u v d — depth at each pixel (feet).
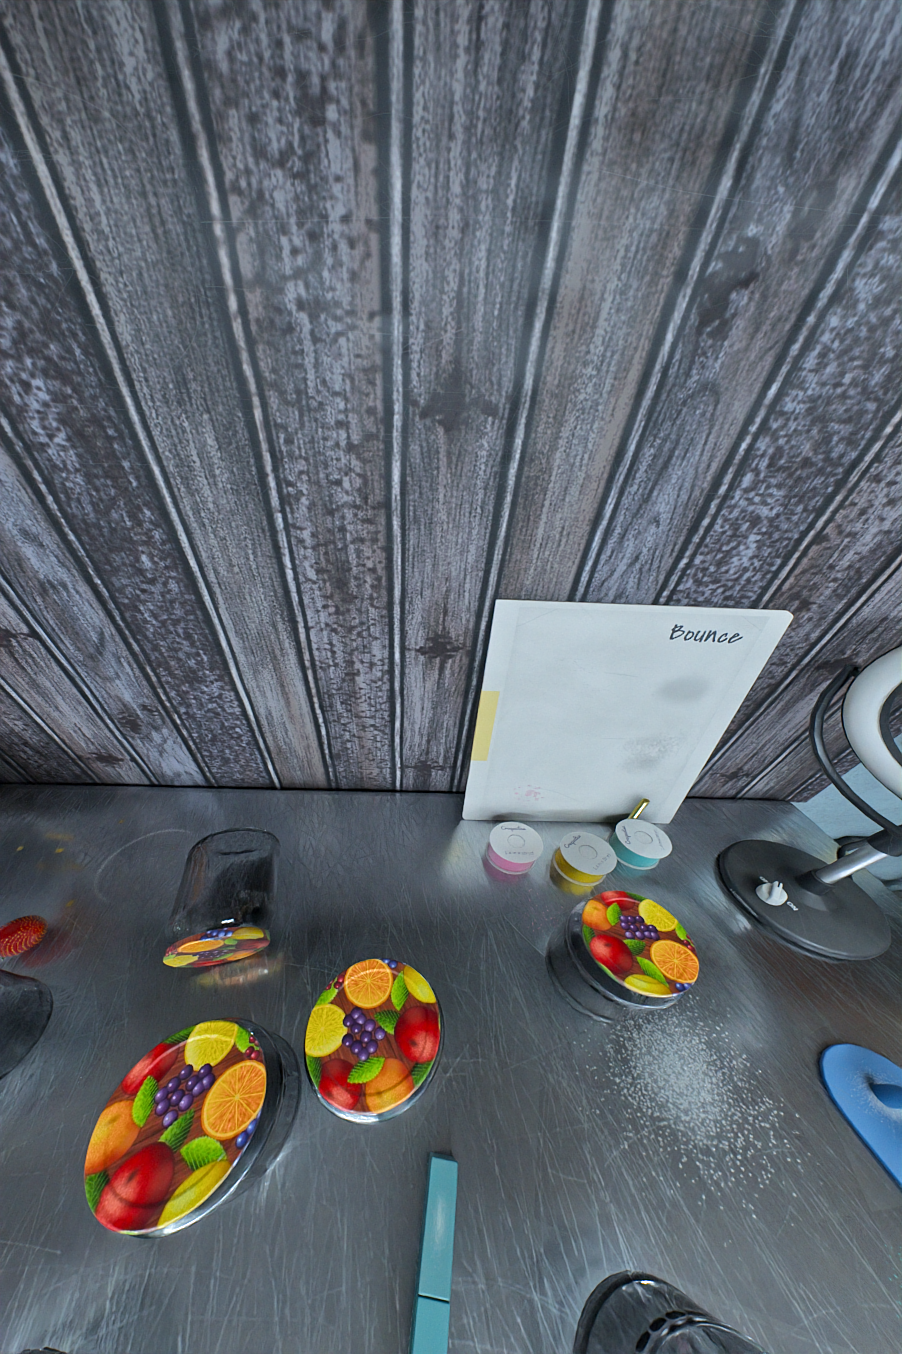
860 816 2.219
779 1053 1.073
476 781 1.639
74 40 0.580
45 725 1.632
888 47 0.586
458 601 1.233
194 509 1.041
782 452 0.952
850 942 1.305
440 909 1.395
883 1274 0.771
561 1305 0.727
